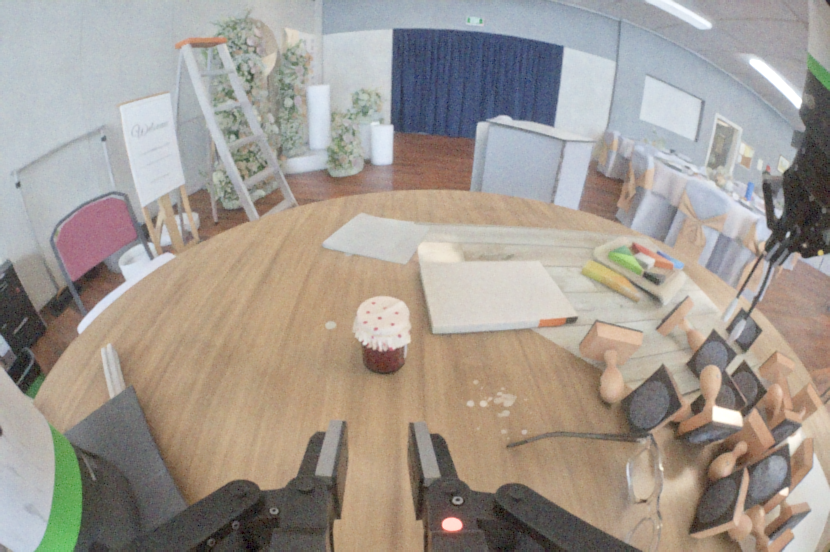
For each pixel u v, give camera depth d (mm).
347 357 344
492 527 65
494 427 274
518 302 414
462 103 5378
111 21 1062
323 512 61
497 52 4605
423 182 3181
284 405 283
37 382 553
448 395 307
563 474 225
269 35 2616
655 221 2245
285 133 3248
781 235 144
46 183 1116
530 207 774
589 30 3921
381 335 286
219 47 1393
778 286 1845
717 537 111
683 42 3083
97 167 1635
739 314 340
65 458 88
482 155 1606
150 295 406
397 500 213
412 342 368
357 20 4681
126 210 856
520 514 61
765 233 1210
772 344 325
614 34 3794
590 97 4751
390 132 3550
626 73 4143
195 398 271
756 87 2618
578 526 53
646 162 2049
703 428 191
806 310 1436
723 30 1669
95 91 1310
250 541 58
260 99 2443
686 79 3678
